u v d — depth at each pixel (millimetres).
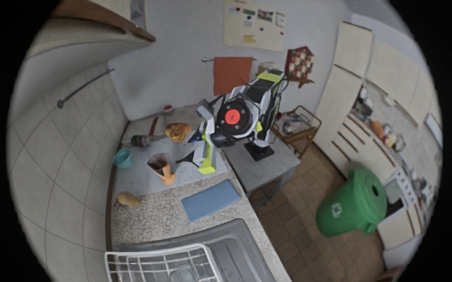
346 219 608
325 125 1536
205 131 298
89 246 142
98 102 404
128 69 558
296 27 672
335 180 1383
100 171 369
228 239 330
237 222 365
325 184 1361
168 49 591
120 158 493
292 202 1243
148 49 535
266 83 308
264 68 815
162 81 726
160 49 570
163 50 583
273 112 498
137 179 463
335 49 885
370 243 515
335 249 715
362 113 954
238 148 756
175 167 520
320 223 932
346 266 483
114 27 112
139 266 221
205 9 467
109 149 482
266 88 285
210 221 370
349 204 614
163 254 258
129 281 160
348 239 736
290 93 1228
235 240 327
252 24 610
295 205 1213
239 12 523
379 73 517
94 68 325
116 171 484
